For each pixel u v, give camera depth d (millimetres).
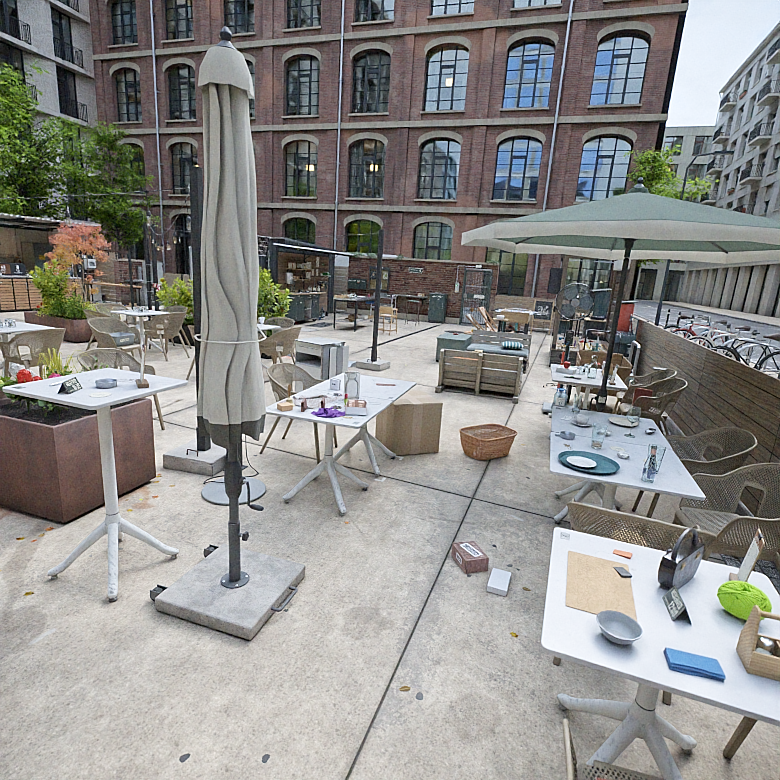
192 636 2321
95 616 2409
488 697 2090
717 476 2973
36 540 3002
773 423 3557
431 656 2293
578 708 1949
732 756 1873
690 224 2975
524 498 4008
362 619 2506
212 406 2218
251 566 2746
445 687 2126
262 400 2408
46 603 2476
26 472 3165
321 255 16626
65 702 1941
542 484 4306
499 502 3909
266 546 3096
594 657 1351
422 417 4738
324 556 3029
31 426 3055
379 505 3731
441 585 2821
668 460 2937
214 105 1970
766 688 1283
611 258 5756
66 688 2003
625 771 1344
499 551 3209
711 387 4930
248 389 2273
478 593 2771
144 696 1990
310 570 2881
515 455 4970
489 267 17004
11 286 13224
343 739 1862
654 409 5039
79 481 3227
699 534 1982
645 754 1880
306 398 3758
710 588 1699
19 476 3195
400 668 2212
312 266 16119
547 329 16887
